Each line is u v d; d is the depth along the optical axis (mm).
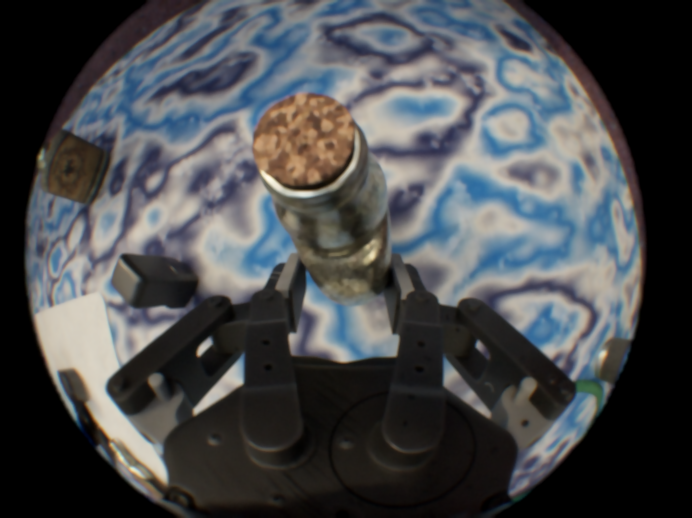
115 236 287
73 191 244
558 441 194
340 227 83
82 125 335
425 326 75
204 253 267
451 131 249
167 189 281
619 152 203
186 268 256
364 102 262
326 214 71
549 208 230
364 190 80
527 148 238
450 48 257
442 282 239
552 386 51
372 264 107
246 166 270
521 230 233
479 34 255
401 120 256
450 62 256
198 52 301
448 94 253
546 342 218
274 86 276
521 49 246
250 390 53
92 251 293
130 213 286
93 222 297
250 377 58
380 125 258
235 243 264
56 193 211
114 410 267
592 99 217
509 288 230
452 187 245
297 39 281
